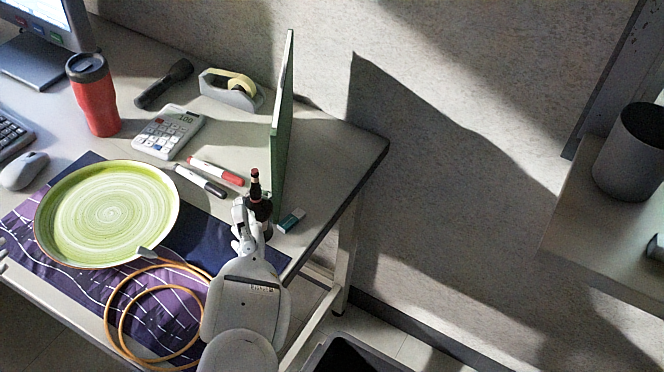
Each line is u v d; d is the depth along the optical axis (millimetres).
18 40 1405
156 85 1291
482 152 1154
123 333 918
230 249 1040
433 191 1303
